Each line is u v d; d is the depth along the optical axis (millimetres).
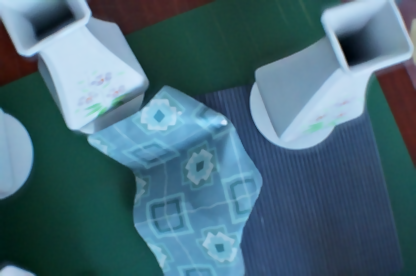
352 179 505
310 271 494
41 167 504
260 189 502
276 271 494
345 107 418
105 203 501
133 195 502
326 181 504
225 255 456
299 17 525
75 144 507
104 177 504
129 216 500
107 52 378
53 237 496
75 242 496
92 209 500
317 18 525
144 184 496
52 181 502
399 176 509
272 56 520
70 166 504
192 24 522
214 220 450
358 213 501
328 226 499
